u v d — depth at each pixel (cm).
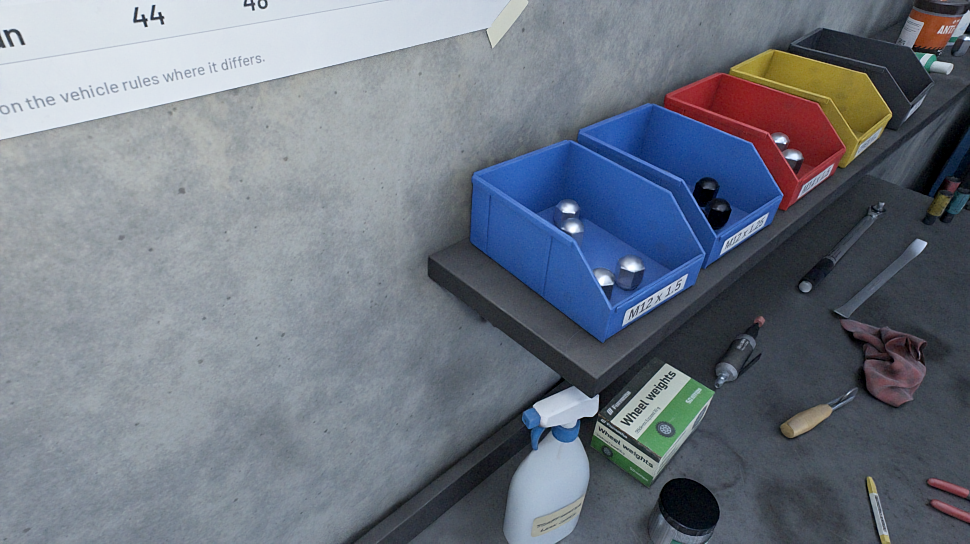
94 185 34.4
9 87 29.5
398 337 61.3
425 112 48.9
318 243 47.8
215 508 54.7
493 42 50.2
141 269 38.7
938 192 145.5
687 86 73.1
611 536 82.2
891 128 84.1
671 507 77.4
